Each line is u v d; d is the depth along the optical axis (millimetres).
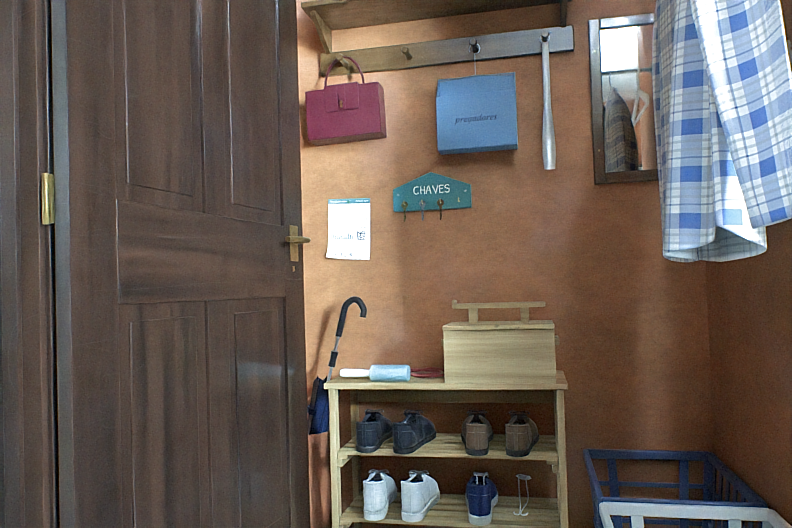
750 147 1027
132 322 1240
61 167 1110
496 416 2042
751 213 1032
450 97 2008
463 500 1979
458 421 2068
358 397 2108
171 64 1376
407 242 2116
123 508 1206
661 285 1944
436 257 2094
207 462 1448
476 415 1905
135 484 1230
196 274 1421
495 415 2043
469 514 1789
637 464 1949
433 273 2095
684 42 1153
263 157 1713
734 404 1685
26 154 1123
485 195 2064
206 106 1479
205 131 1472
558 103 2020
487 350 1779
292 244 1826
